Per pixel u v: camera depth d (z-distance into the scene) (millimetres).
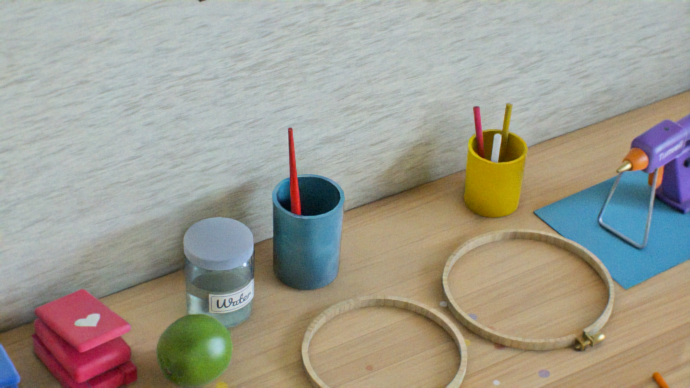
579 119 1749
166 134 1442
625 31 1708
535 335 1490
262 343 1467
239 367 1442
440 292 1532
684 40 1771
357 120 1564
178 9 1371
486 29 1590
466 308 1516
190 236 1449
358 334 1482
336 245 1511
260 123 1496
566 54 1677
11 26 1289
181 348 1382
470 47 1592
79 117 1378
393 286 1537
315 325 1476
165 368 1391
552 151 1719
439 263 1566
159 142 1443
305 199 1535
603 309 1522
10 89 1323
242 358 1451
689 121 1586
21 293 1454
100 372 1392
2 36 1290
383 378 1438
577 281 1553
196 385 1398
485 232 1606
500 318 1507
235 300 1456
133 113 1408
